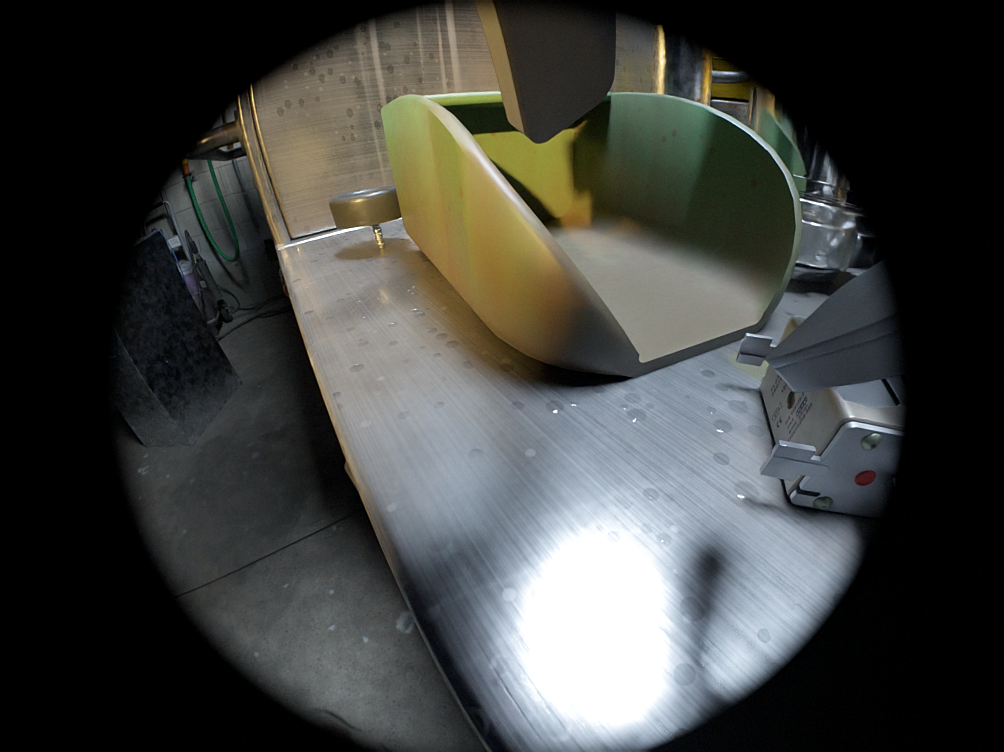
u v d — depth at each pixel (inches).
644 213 8.70
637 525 3.13
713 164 6.46
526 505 3.38
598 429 4.12
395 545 3.12
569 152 10.34
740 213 6.34
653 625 2.45
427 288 7.88
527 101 2.11
